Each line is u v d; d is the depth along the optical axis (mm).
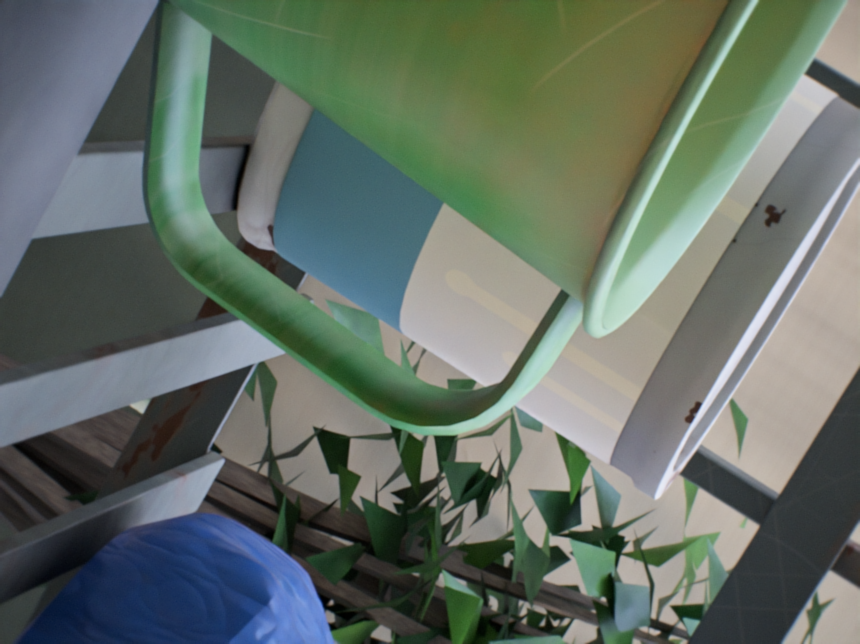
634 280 400
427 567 2320
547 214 349
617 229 336
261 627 619
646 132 329
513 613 2742
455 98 345
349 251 589
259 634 618
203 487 750
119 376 599
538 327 390
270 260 744
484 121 344
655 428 571
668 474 594
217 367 682
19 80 430
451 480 2500
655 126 328
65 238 3177
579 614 2513
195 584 626
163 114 403
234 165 586
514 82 337
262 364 2781
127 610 621
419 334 602
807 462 709
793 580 713
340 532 2575
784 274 559
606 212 340
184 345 637
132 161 516
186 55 404
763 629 717
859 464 705
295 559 2492
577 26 329
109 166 505
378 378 407
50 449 2615
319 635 658
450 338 592
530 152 342
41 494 2578
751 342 651
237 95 3100
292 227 596
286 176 585
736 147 423
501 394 394
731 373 649
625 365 566
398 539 2490
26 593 3238
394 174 572
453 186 362
